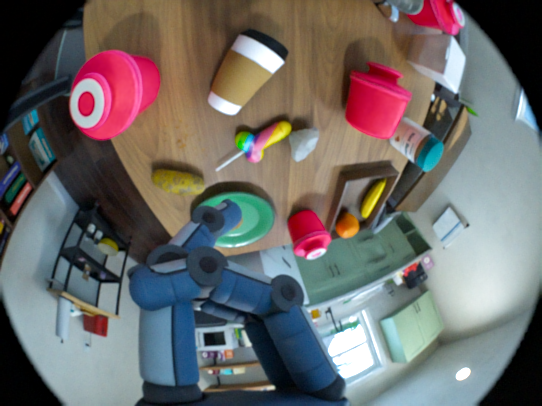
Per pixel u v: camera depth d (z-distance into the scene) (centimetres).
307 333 5.2
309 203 41.1
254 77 14.0
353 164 34.1
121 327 104.4
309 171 33.3
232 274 5.6
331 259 163.6
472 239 91.4
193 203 32.6
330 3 8.8
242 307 5.6
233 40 13.1
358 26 11.6
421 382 62.7
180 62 13.5
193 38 11.4
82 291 72.1
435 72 10.6
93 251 101.4
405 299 172.0
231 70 13.0
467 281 92.0
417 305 137.4
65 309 34.8
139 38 8.1
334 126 26.2
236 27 11.6
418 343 104.8
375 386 100.4
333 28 12.5
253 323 7.0
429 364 83.7
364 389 101.6
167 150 22.7
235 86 14.4
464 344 57.8
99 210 100.1
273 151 28.1
